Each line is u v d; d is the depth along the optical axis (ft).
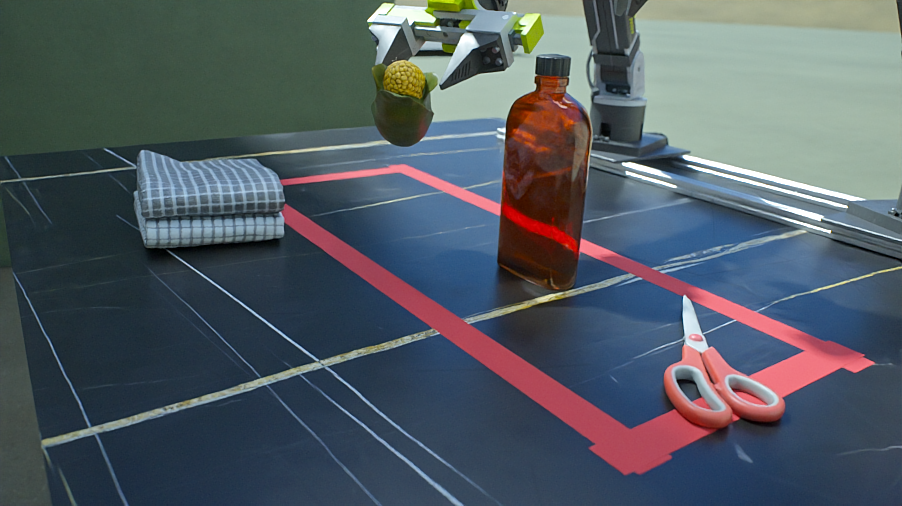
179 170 2.505
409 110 2.117
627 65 3.603
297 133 4.422
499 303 2.040
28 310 1.886
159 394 1.518
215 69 10.318
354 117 11.760
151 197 2.243
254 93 10.739
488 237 2.605
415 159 3.820
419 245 2.495
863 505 1.245
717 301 2.105
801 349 1.823
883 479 1.317
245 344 1.749
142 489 1.225
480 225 2.740
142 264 2.233
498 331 1.867
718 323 1.959
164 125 10.184
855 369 1.727
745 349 1.814
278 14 10.552
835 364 1.748
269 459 1.320
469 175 3.514
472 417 1.478
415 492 1.246
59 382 1.547
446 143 4.273
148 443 1.351
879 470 1.343
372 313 1.947
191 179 2.425
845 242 2.689
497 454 1.359
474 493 1.249
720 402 1.494
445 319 1.925
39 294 1.987
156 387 1.544
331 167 3.578
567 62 1.992
